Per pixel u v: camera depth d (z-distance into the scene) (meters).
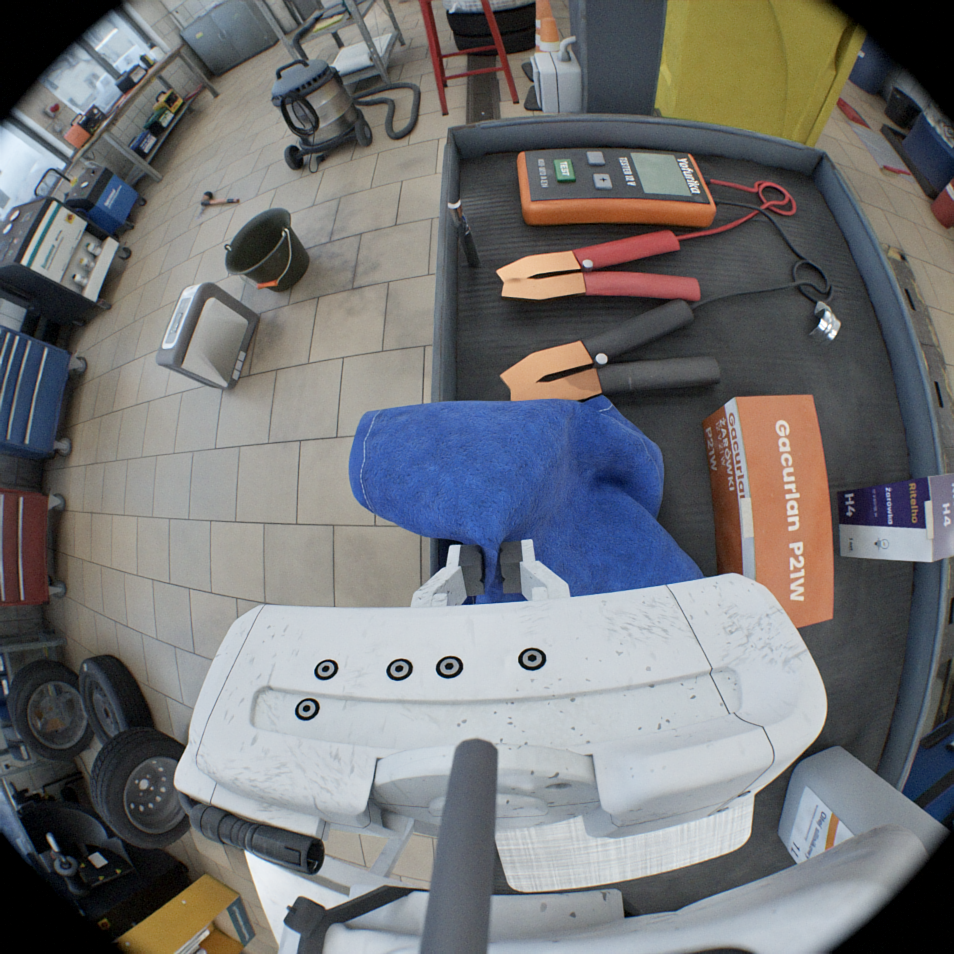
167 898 0.881
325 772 0.075
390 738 0.087
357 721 0.092
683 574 0.209
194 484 1.329
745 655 0.089
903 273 0.866
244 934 0.925
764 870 0.173
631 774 0.063
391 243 1.288
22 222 0.903
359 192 1.371
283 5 1.837
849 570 0.210
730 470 0.210
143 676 1.301
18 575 1.154
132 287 1.701
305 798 0.069
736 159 0.266
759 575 0.179
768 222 0.253
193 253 1.575
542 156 0.268
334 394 1.240
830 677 0.200
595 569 0.208
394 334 1.227
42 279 1.147
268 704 0.096
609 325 0.270
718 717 0.075
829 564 0.169
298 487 1.223
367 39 1.152
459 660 0.107
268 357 1.325
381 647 0.113
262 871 0.263
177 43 1.629
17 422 1.191
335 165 1.442
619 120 0.255
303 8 2.064
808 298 0.238
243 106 1.880
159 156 2.116
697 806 0.065
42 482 1.739
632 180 0.250
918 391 0.184
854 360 0.225
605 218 0.269
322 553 1.177
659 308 0.250
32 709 1.252
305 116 1.163
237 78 2.135
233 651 0.112
